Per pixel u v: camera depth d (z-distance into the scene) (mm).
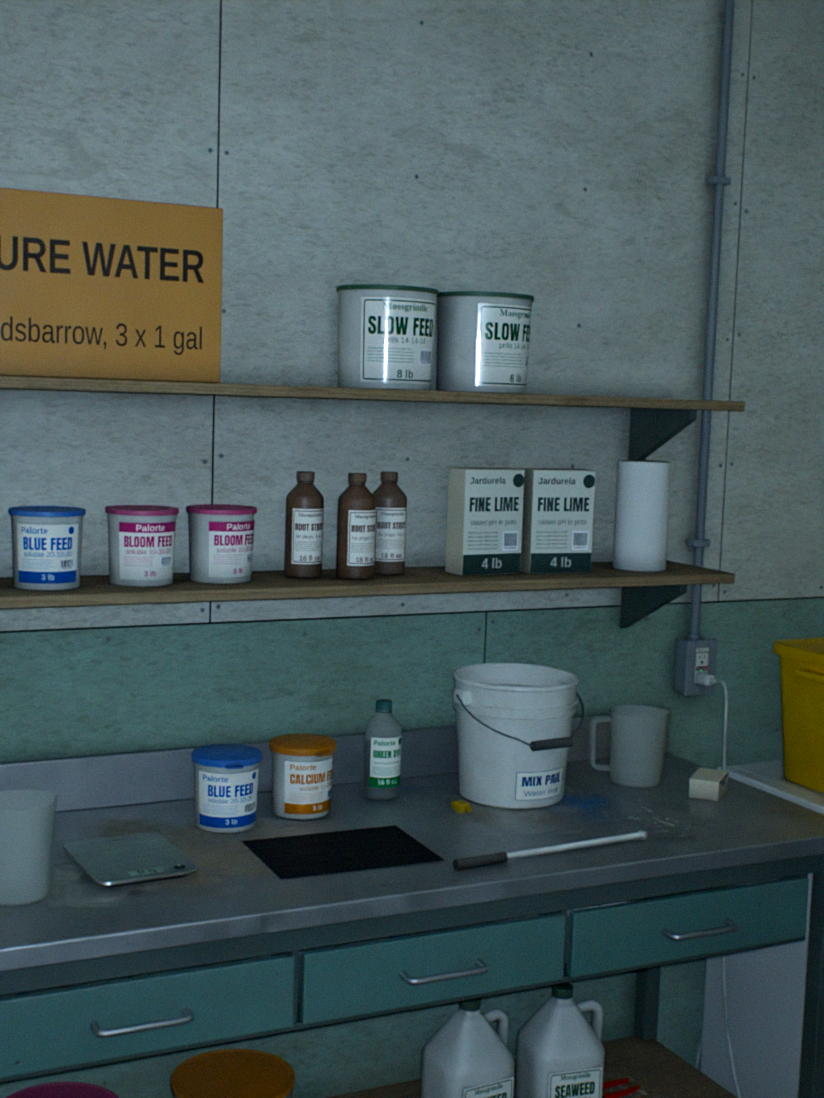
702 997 3418
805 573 3409
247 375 2744
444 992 2377
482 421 2979
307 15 2715
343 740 2900
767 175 3227
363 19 2765
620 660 3202
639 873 2489
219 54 2656
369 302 2637
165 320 2446
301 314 2778
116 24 2562
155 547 2519
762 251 3245
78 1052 2110
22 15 2490
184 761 2756
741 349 3251
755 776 3198
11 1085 2699
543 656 3111
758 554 3340
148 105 2603
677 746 3299
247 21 2666
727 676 3340
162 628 2727
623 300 3097
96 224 2375
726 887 2636
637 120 3061
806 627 3429
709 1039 3323
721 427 3251
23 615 2609
